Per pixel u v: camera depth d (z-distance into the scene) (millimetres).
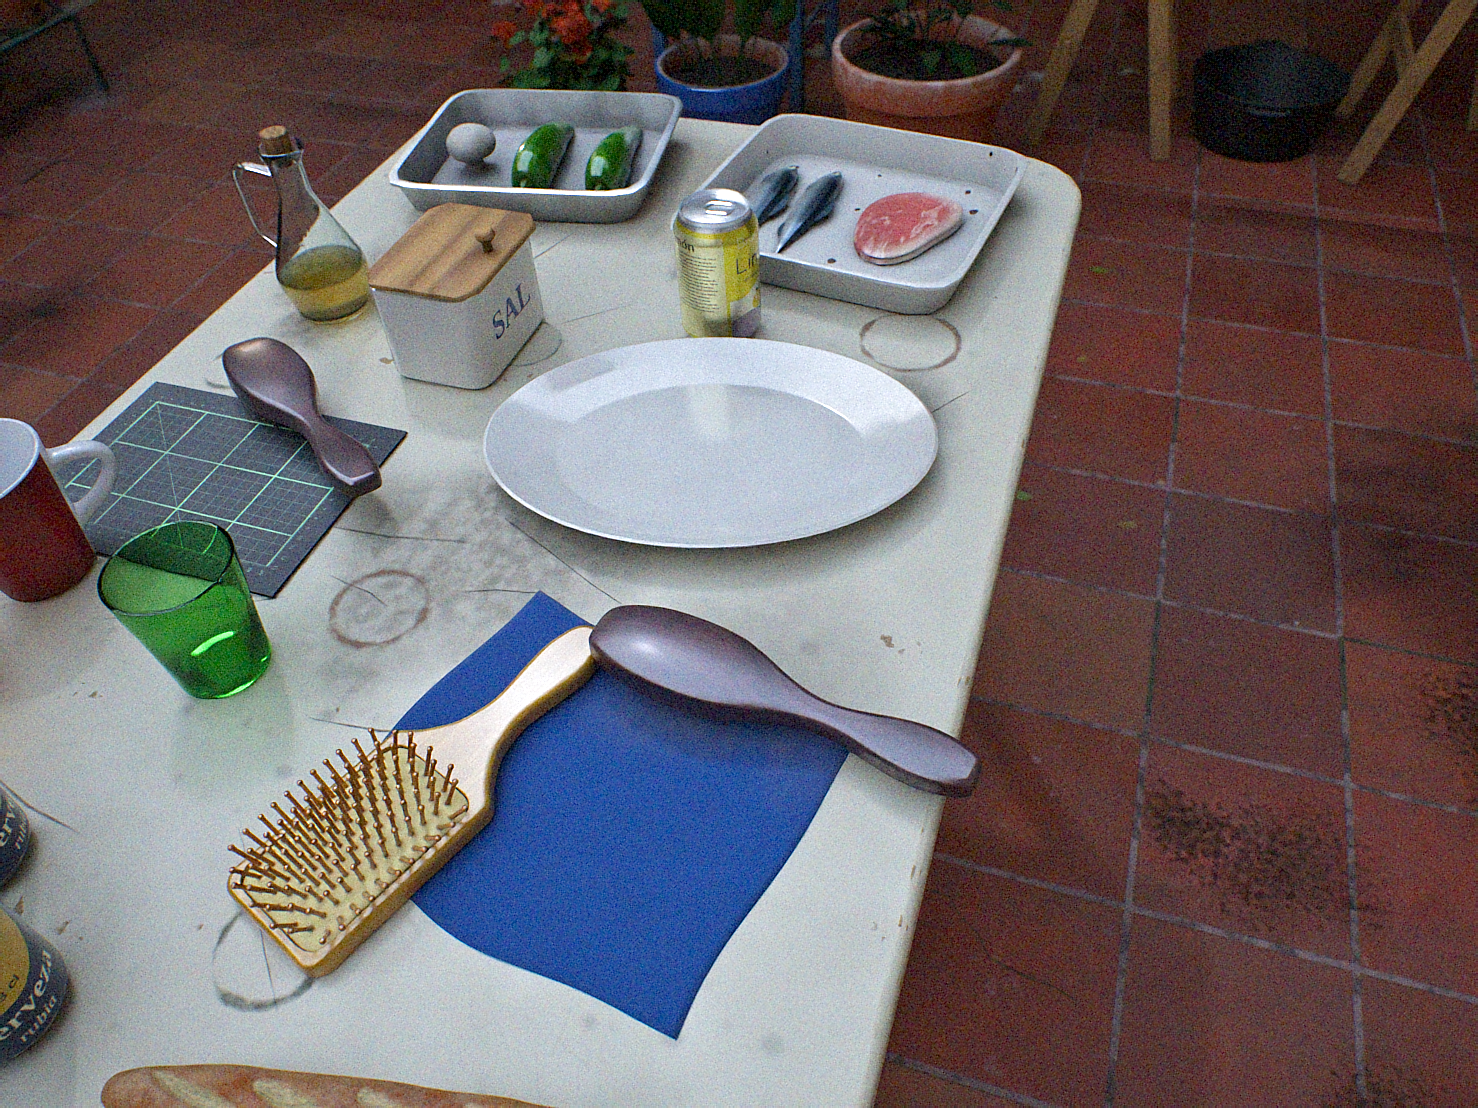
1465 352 1975
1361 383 1926
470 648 690
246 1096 481
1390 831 1330
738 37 2453
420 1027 527
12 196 2651
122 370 2120
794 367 851
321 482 801
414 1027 527
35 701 676
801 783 611
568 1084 506
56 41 3358
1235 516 1713
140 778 633
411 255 840
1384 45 2486
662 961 544
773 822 595
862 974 536
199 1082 488
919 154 1070
